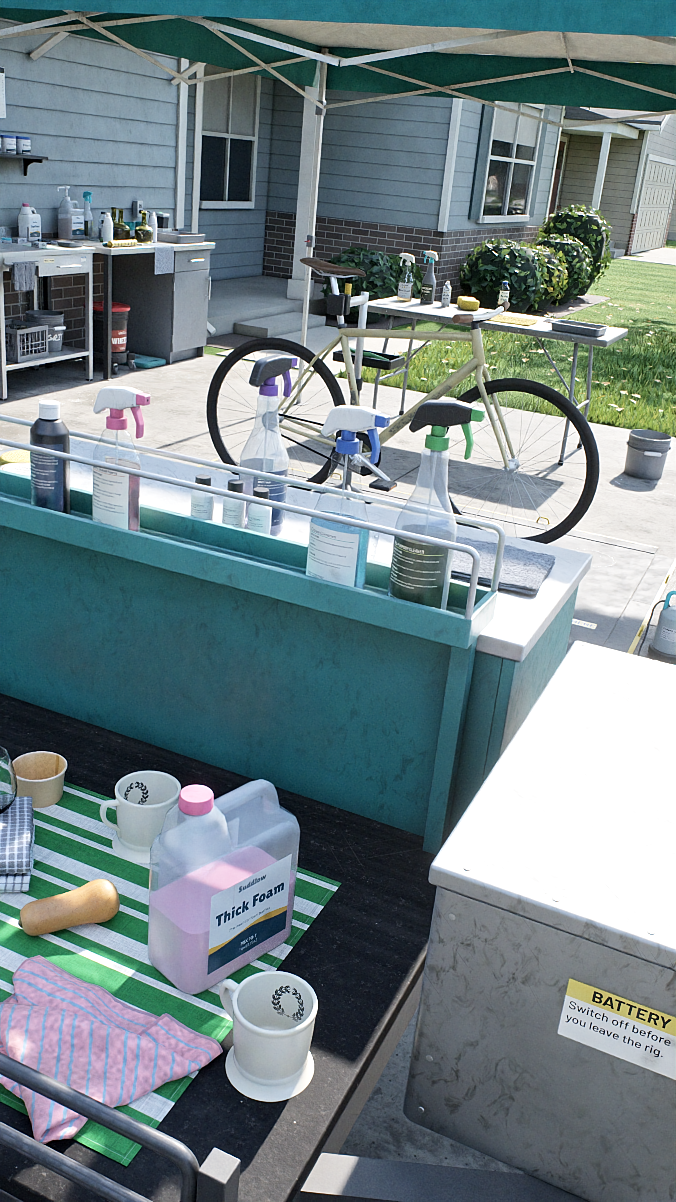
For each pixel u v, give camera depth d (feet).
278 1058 3.918
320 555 4.974
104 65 23.729
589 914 3.433
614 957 3.428
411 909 5.075
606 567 14.910
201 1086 4.012
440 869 3.594
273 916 4.609
